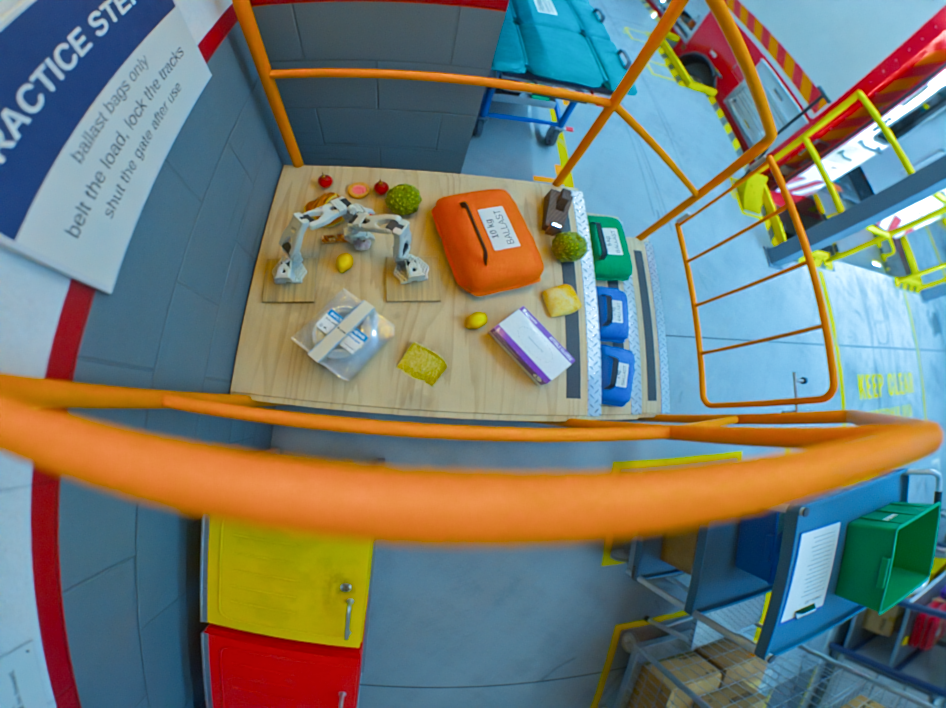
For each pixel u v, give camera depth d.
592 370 1.074
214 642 0.590
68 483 0.422
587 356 1.088
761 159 0.880
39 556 0.328
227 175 0.904
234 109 0.861
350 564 0.676
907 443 0.136
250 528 0.695
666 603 1.195
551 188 1.198
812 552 0.518
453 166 1.496
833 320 1.667
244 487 0.142
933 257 1.932
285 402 1.042
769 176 2.008
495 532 0.137
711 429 0.483
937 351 1.579
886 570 0.343
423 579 1.289
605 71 1.201
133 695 0.389
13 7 0.214
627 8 2.745
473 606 1.244
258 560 0.671
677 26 2.655
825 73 1.259
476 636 1.191
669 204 1.885
